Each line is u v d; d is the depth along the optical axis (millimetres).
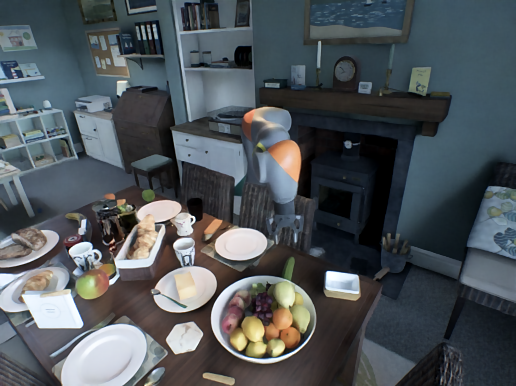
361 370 1624
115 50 4081
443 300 2019
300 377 843
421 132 1864
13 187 3969
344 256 2450
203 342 954
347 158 2485
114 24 3904
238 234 1434
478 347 1714
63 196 3666
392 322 1885
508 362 1631
